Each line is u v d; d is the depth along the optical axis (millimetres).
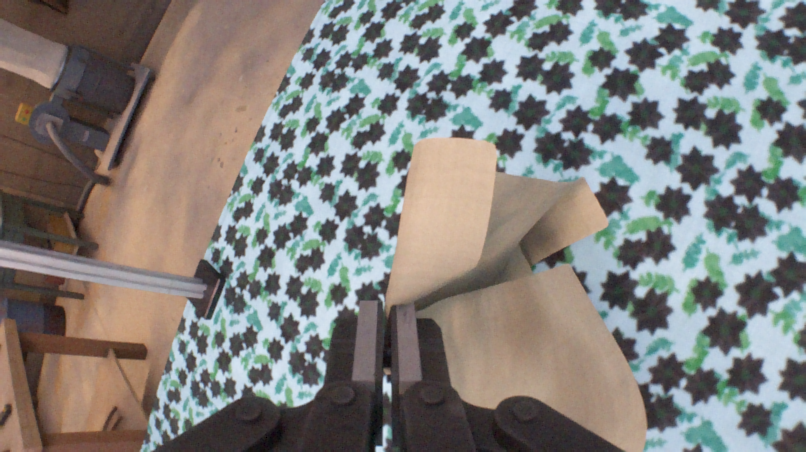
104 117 3214
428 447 76
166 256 2255
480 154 121
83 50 2561
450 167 123
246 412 80
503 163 373
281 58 2046
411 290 122
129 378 2286
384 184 437
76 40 2787
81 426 2657
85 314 2865
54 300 3365
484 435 85
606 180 322
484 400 161
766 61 264
